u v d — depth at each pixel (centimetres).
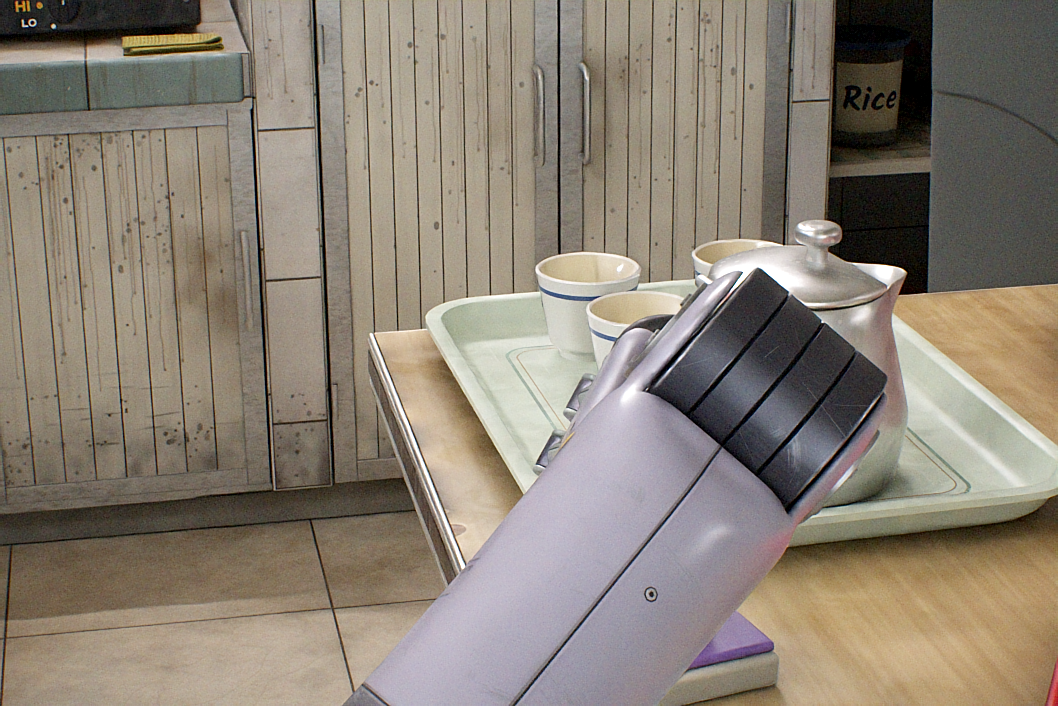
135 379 274.3
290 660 250.4
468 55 268.1
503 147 273.1
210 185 267.7
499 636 56.5
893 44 292.6
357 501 288.8
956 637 95.3
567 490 59.8
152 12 268.1
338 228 271.9
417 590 267.9
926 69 340.4
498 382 125.4
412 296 277.4
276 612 262.3
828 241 107.4
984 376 126.9
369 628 258.2
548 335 133.2
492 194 274.9
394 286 276.4
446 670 56.0
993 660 93.2
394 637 256.0
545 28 268.5
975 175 230.2
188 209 268.2
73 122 261.2
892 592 99.7
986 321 136.4
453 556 104.8
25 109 257.2
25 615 261.7
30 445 274.4
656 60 273.2
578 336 127.3
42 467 275.7
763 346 62.5
